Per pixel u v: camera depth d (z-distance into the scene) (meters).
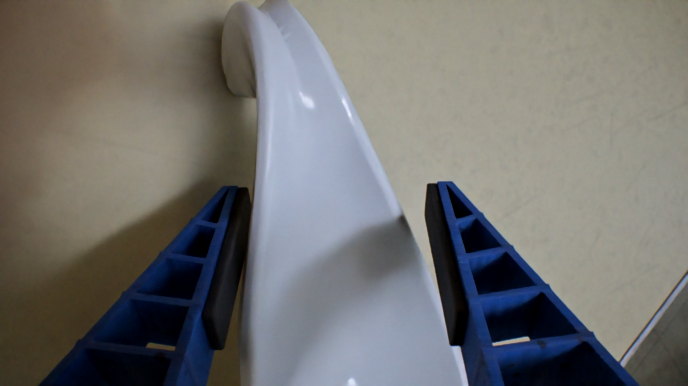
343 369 0.111
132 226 0.101
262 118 0.079
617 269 0.154
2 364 0.092
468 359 0.073
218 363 0.107
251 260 0.084
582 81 0.151
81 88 0.098
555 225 0.145
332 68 0.083
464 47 0.134
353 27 0.122
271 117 0.079
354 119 0.086
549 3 0.147
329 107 0.085
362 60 0.122
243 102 0.111
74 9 0.098
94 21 0.099
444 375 0.108
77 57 0.098
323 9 0.119
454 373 0.107
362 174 0.091
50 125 0.096
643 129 0.160
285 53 0.082
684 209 0.167
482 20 0.137
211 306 0.074
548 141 0.145
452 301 0.074
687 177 0.168
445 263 0.080
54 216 0.096
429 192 0.095
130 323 0.075
